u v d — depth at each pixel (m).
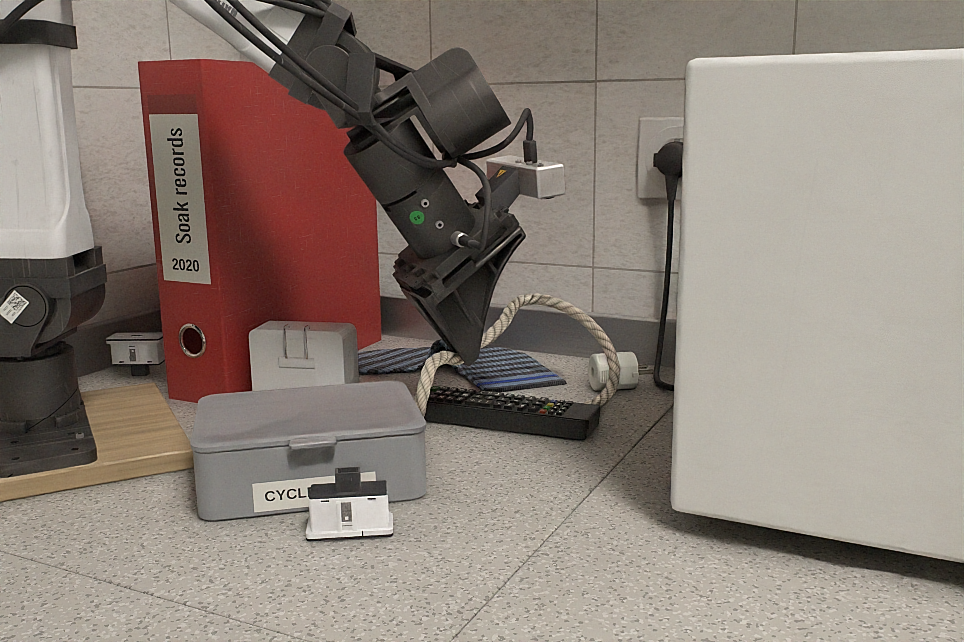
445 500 0.665
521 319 1.066
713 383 0.569
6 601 0.535
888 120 0.496
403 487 0.661
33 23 0.669
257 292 0.902
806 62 0.509
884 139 0.499
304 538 0.609
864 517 0.545
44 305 0.706
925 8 0.837
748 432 0.565
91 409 0.826
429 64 0.687
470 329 0.774
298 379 0.869
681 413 0.582
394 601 0.529
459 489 0.684
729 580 0.548
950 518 0.524
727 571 0.559
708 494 0.585
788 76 0.514
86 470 0.693
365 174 0.704
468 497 0.670
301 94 0.675
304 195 0.960
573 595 0.534
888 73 0.492
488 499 0.666
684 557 0.577
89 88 0.986
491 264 0.754
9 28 0.662
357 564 0.573
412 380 0.961
